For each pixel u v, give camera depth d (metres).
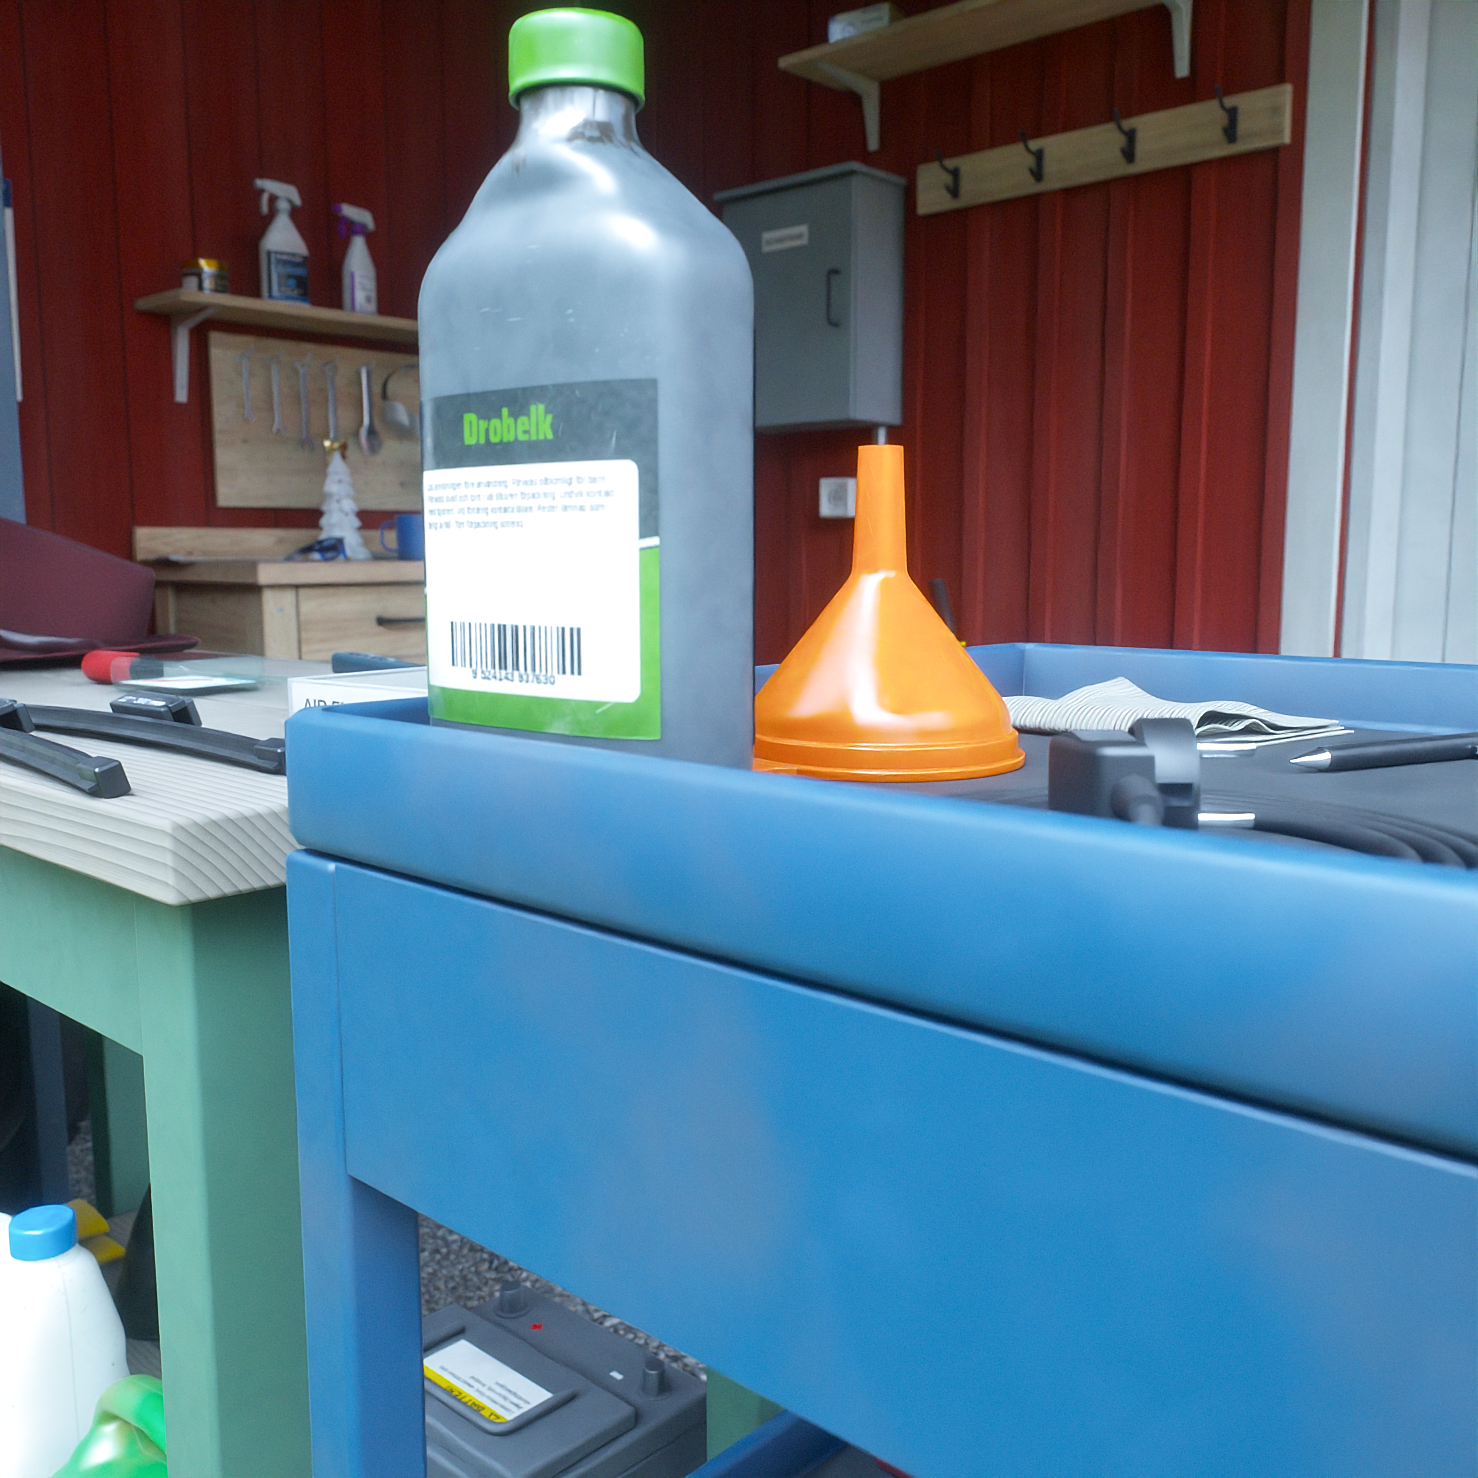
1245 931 0.240
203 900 0.551
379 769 0.414
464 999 0.400
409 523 2.961
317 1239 0.468
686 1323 0.349
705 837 0.325
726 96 3.427
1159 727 0.373
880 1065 0.299
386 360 3.371
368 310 3.215
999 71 2.923
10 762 0.686
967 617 3.090
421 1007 0.415
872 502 0.532
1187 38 2.626
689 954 0.340
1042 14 2.716
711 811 0.323
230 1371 0.621
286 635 2.717
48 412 2.844
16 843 0.640
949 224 3.040
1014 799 0.428
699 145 3.483
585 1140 0.369
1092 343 2.842
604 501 0.388
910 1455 0.304
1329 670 0.656
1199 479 2.705
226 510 3.139
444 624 0.433
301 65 3.175
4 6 2.718
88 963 0.683
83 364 2.886
